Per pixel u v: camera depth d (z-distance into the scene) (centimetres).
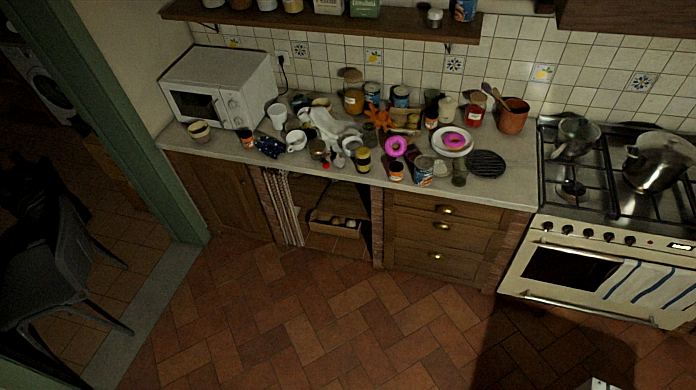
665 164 151.4
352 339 219.6
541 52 172.0
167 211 241.3
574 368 202.5
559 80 179.3
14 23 153.2
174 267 258.2
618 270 167.5
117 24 171.8
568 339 212.3
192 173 218.7
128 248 270.7
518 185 169.0
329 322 226.9
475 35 153.0
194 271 255.2
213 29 206.5
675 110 174.7
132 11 178.2
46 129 366.9
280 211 224.3
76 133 360.0
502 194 166.3
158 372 214.4
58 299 193.4
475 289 234.8
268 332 225.3
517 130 187.2
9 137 362.4
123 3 172.9
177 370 214.5
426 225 195.2
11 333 234.9
